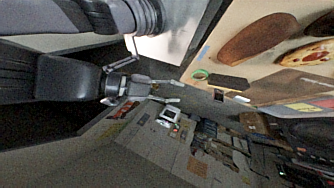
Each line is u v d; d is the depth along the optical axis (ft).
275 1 0.591
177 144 9.742
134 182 4.875
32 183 2.857
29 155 2.303
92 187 3.591
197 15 1.088
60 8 0.542
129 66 6.982
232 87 1.128
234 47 0.799
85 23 0.686
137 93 0.258
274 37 0.625
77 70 0.193
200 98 6.779
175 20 1.237
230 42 0.828
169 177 7.058
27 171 2.541
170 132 10.515
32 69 0.174
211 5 1.915
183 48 1.579
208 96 6.020
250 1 0.633
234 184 8.093
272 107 1.479
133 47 1.447
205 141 10.428
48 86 0.181
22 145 2.020
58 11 0.543
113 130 6.972
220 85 1.189
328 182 5.534
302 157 2.947
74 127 7.940
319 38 0.651
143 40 1.801
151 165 7.623
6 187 2.291
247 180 8.453
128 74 8.539
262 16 0.671
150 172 6.523
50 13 0.525
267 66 0.964
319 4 0.538
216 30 0.868
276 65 0.919
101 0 0.656
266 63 0.942
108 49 6.014
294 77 0.942
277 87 1.125
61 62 0.181
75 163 4.328
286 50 0.784
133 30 1.052
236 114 6.644
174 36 1.451
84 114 9.322
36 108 8.171
